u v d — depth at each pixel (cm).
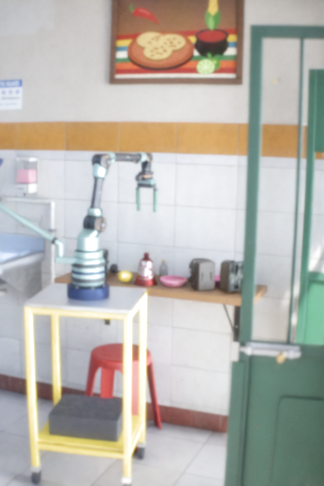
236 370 180.7
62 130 328.8
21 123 337.1
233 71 291.8
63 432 265.9
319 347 174.0
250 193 172.1
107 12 310.6
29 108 334.9
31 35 328.0
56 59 324.8
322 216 287.9
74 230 335.1
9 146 342.0
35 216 341.8
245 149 296.0
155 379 331.6
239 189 300.1
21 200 341.4
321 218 288.2
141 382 286.4
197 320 317.9
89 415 266.1
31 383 257.1
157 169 313.3
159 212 316.4
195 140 304.1
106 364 297.1
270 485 186.1
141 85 310.3
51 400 358.2
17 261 318.5
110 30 311.6
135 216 321.4
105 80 316.7
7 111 340.2
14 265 316.2
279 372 179.7
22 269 328.4
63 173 332.4
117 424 261.6
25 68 332.2
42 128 332.9
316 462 180.4
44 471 277.3
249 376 181.5
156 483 270.8
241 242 303.7
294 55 281.5
